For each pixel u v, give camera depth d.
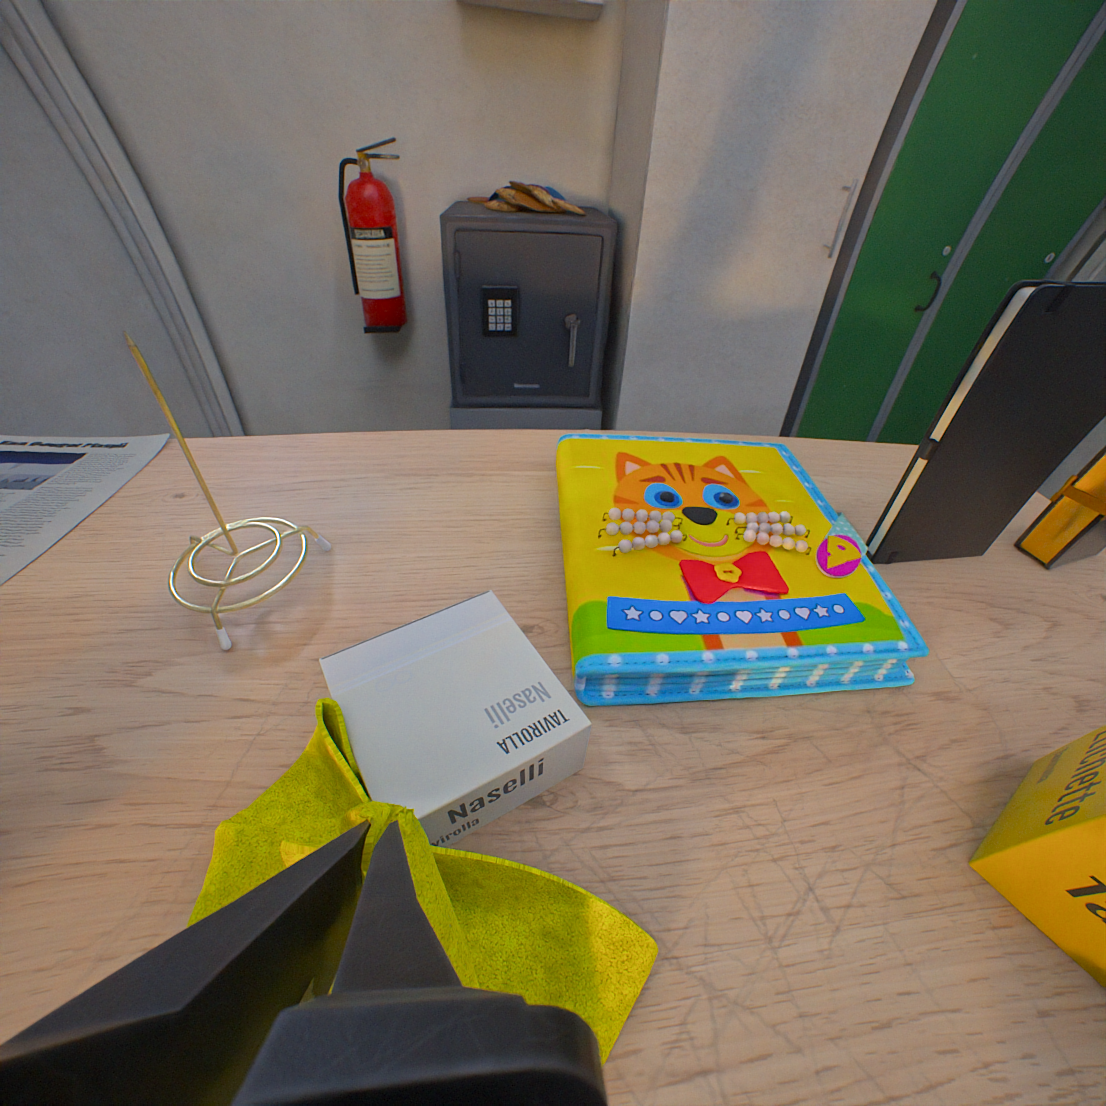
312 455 0.396
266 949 0.065
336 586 0.289
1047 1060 0.150
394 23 1.112
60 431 1.079
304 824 0.177
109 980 0.056
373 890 0.076
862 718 0.243
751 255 1.141
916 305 1.280
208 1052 0.056
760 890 0.181
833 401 1.478
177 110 1.179
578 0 1.021
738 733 0.235
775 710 0.245
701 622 0.243
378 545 0.319
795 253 1.142
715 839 0.196
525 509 0.357
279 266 1.436
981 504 0.312
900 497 0.306
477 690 0.197
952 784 0.216
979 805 0.209
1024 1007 0.158
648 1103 0.135
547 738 0.183
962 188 1.093
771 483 0.346
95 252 1.183
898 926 0.172
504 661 0.208
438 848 0.151
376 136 1.247
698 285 1.185
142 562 0.291
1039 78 0.983
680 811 0.205
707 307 1.226
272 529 0.282
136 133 1.202
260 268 1.432
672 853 0.191
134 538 0.307
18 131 1.045
